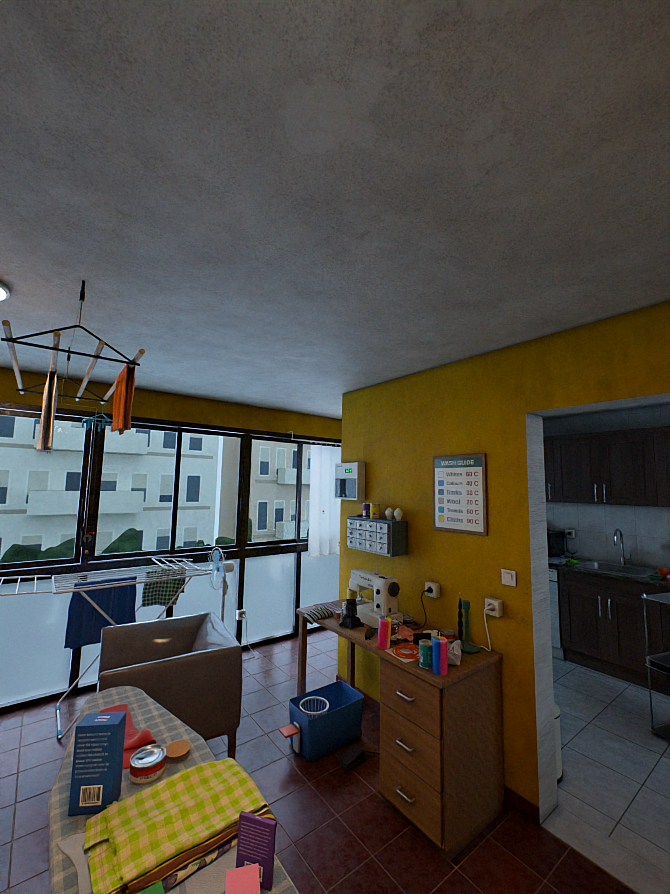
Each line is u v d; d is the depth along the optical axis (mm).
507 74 752
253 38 699
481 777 1849
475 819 1797
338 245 1299
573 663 3573
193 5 653
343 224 1194
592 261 1362
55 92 804
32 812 1876
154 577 2829
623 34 682
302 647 2630
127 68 754
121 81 779
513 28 677
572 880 1599
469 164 963
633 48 704
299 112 837
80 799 865
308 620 2481
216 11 660
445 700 1729
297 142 910
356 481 3023
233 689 2090
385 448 2916
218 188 1057
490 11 653
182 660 1980
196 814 839
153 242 1302
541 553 2075
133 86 788
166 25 682
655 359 1650
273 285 1569
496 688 1981
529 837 1792
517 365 2139
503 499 2141
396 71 750
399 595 2688
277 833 1788
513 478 2105
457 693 1785
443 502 2442
